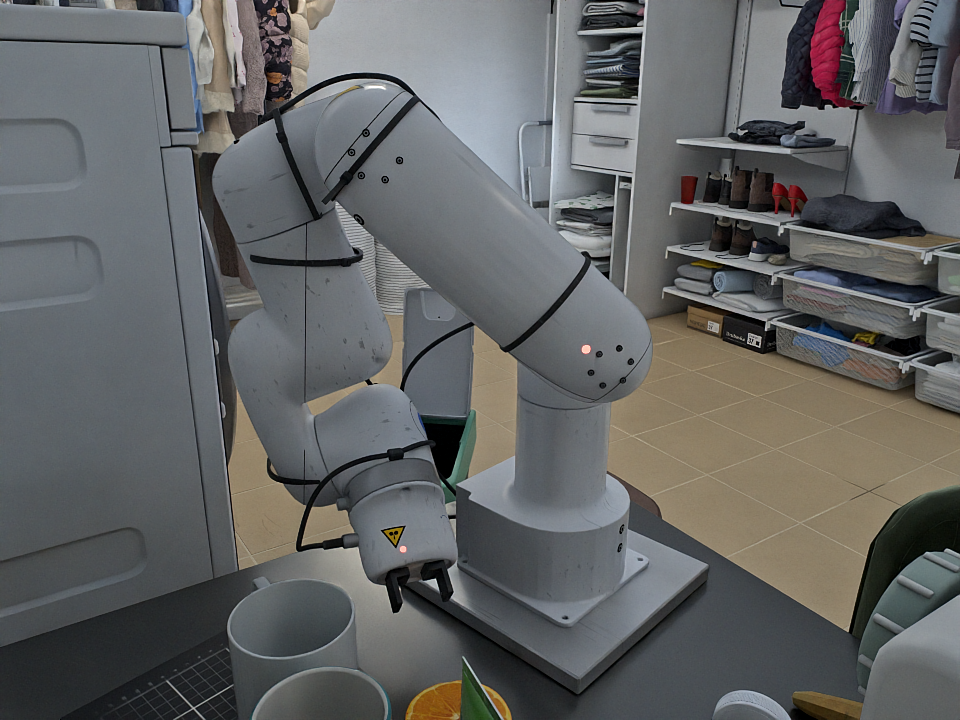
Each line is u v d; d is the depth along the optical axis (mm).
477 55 4262
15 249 681
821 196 3565
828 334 3358
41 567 771
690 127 3797
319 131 468
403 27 3985
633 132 3810
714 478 2424
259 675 497
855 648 644
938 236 3063
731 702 524
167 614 676
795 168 3649
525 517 657
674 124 3733
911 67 2689
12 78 641
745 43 3733
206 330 789
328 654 504
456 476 1582
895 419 2859
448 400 1843
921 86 2696
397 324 3895
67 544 778
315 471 619
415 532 586
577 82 4106
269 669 493
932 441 2687
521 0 4314
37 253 691
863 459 2554
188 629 658
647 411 2905
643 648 641
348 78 547
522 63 4433
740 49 3781
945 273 3056
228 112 3215
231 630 524
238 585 715
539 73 4514
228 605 688
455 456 1884
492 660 626
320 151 467
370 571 579
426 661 625
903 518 669
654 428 2766
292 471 616
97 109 681
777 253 3592
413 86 4107
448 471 1897
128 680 602
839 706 559
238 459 2511
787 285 3524
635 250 3830
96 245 712
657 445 2637
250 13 3014
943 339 2879
